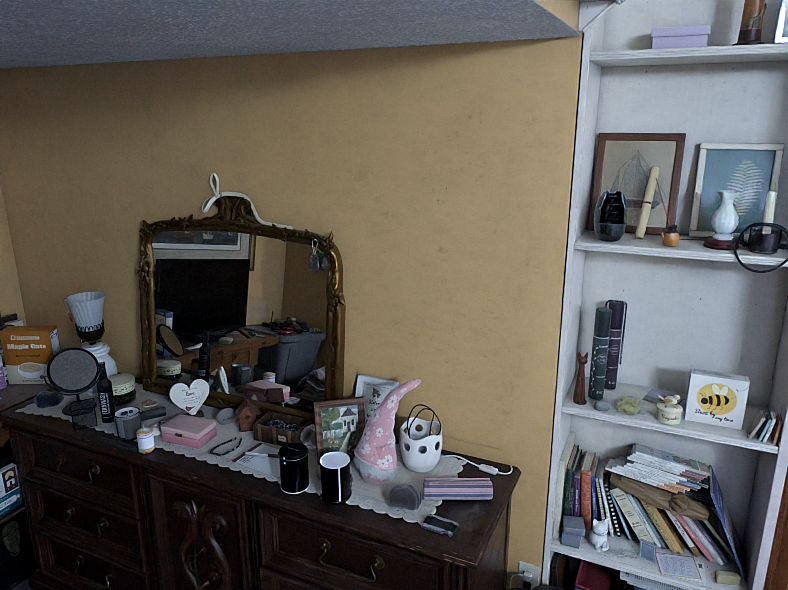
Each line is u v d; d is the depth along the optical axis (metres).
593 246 1.662
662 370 1.915
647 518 1.932
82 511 2.246
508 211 1.737
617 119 1.788
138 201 2.342
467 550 1.542
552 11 1.199
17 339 2.470
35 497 2.336
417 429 2.059
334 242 2.012
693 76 1.680
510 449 1.928
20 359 2.493
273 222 2.096
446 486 1.724
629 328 1.926
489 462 1.930
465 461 1.934
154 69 2.148
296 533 1.797
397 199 1.875
